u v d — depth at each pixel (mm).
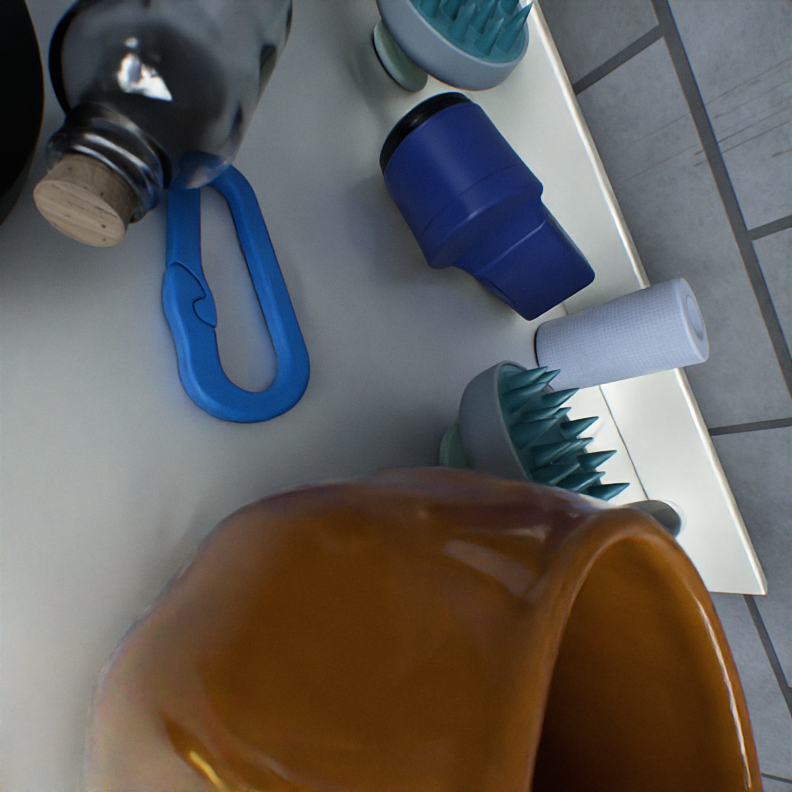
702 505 312
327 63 190
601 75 252
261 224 139
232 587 67
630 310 227
